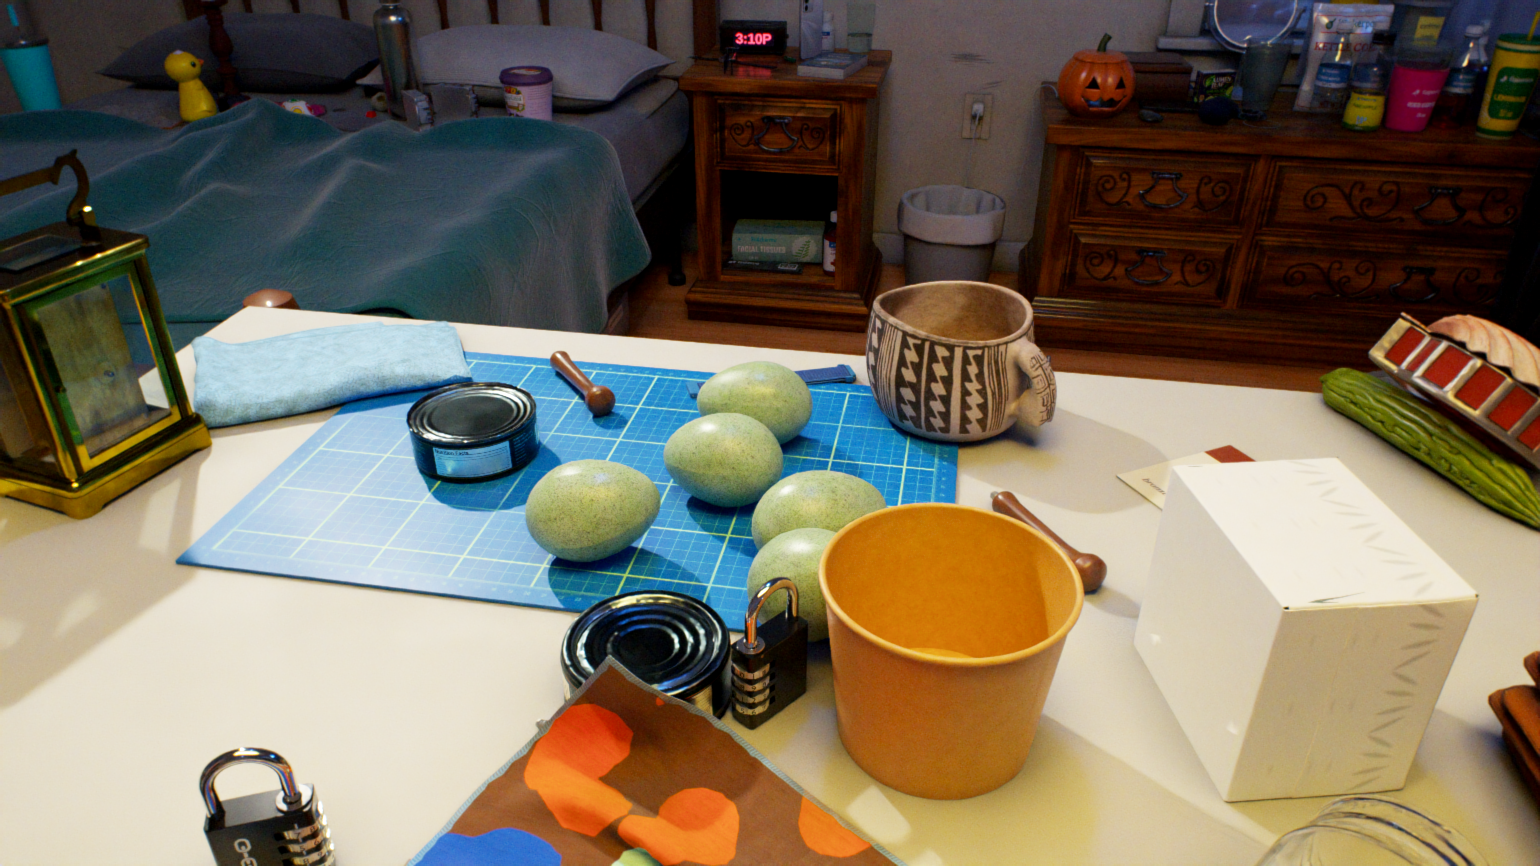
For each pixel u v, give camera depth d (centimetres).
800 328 273.0
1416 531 68.0
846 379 84.5
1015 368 73.9
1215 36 257.7
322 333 89.7
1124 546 66.5
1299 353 253.5
